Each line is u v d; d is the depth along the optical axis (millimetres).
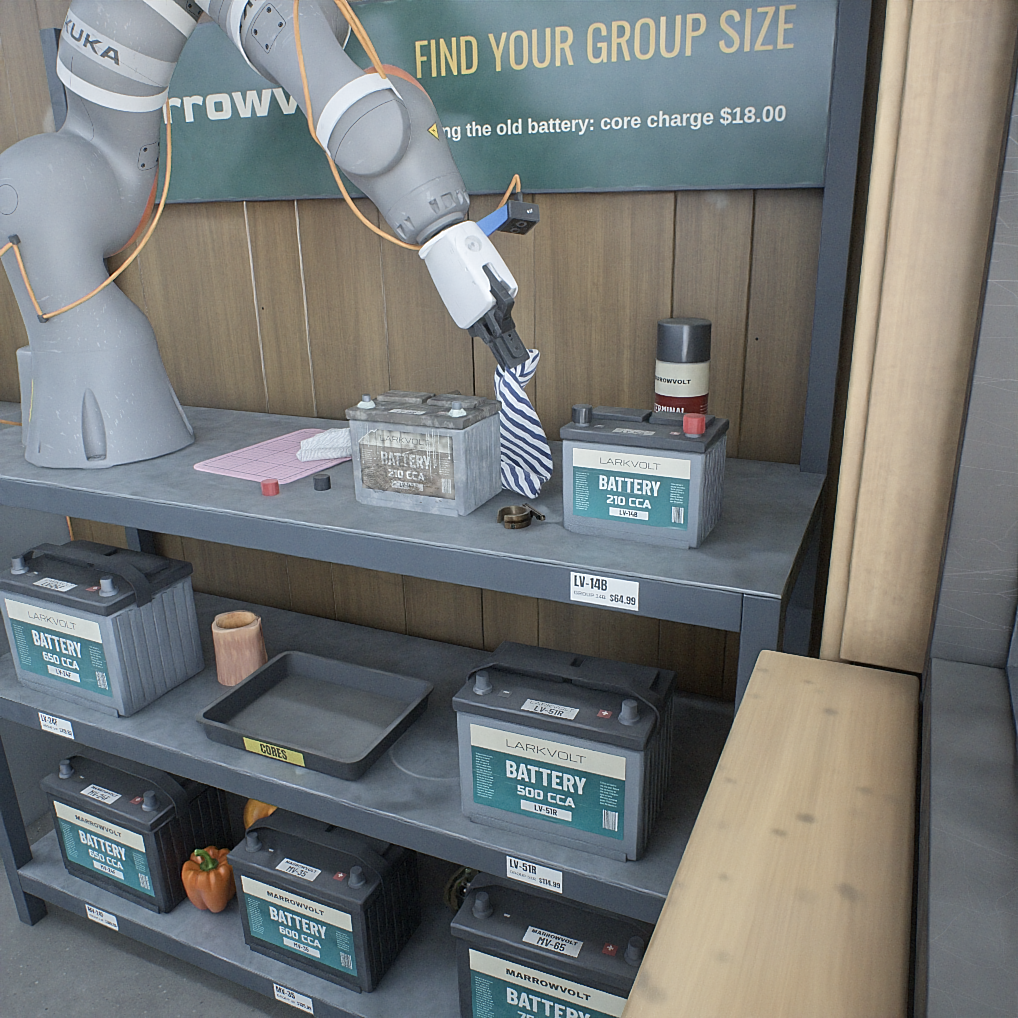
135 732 1284
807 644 1219
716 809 479
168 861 1425
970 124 495
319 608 1642
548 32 1123
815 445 1129
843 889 421
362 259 1370
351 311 1408
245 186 1385
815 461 1136
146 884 1440
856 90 985
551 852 1033
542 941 1128
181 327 1565
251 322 1497
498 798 1060
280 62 981
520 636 1473
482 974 1171
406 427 1007
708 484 900
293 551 1028
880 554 592
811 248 1101
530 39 1135
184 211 1482
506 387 1066
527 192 1201
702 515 899
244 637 1385
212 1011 1419
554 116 1153
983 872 381
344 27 1026
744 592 814
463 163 1225
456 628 1523
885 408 562
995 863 386
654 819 1051
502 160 1201
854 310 1103
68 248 1150
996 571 527
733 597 819
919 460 563
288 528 1020
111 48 1066
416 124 983
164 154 1429
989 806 422
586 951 1112
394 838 1112
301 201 1382
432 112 1008
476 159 1216
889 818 468
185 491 1125
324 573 1609
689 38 1058
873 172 530
